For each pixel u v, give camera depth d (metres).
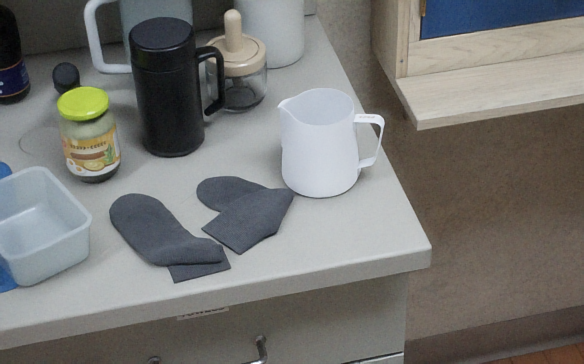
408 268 1.202
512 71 1.573
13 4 1.453
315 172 1.230
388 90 1.734
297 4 1.429
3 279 1.155
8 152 1.333
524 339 2.235
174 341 1.238
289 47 1.459
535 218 2.015
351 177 1.257
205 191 1.264
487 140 1.859
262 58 1.348
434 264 2.024
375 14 1.606
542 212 2.010
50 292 1.141
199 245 1.171
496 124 1.841
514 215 1.996
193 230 1.216
